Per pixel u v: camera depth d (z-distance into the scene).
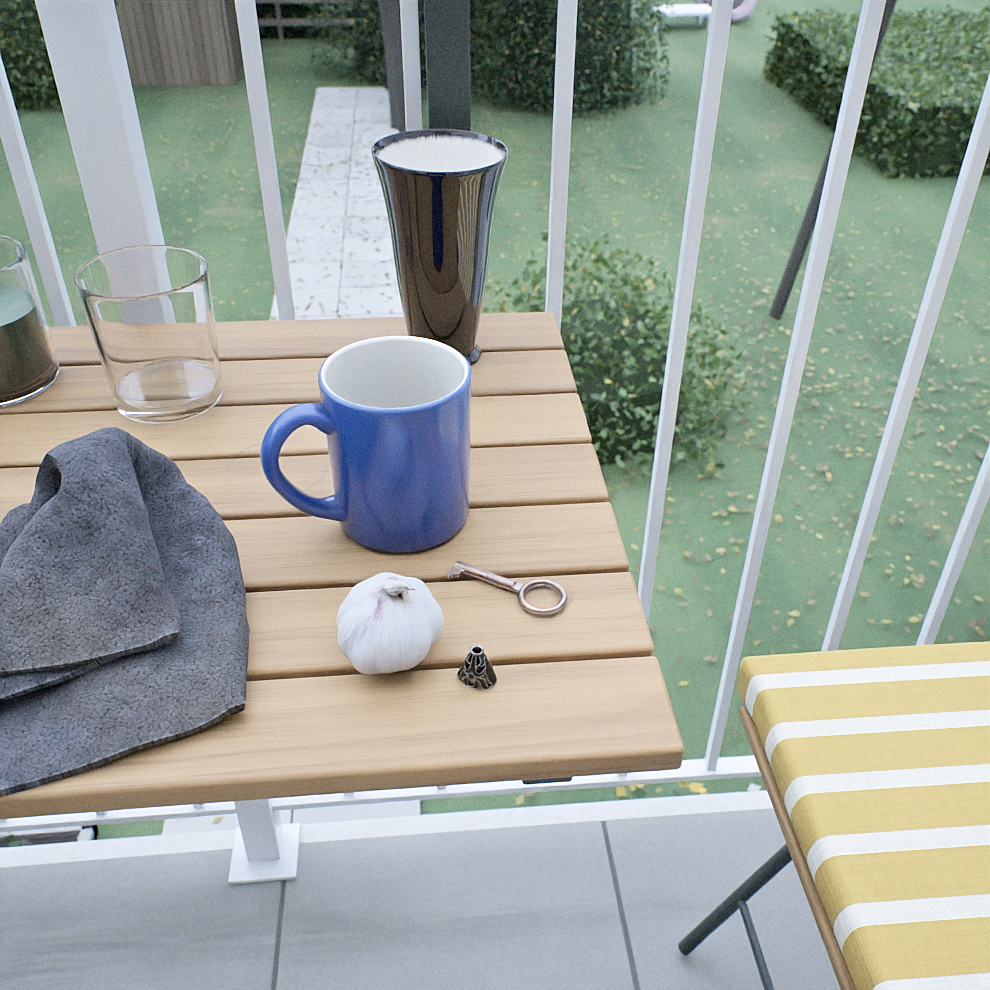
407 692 0.467
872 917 0.638
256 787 0.430
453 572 0.529
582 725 0.452
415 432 0.496
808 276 0.831
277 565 0.538
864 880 0.659
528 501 0.589
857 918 0.639
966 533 1.018
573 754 0.439
